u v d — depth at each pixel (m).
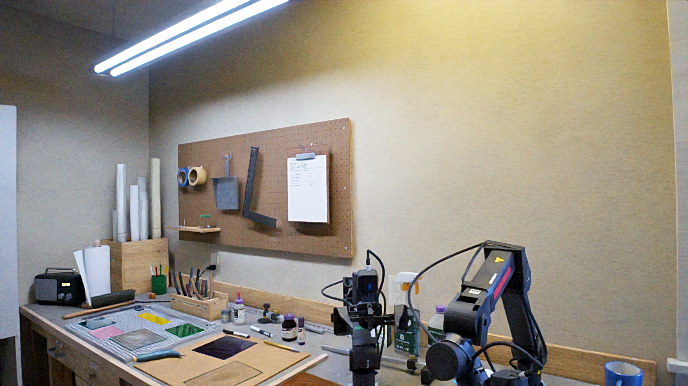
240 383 1.073
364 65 1.493
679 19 0.924
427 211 1.343
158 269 2.180
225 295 1.695
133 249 2.065
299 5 1.691
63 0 1.819
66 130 2.062
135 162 2.380
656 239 0.968
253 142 1.828
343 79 1.552
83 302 1.856
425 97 1.347
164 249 2.214
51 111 2.003
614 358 0.997
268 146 1.768
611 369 0.949
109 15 2.003
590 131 1.057
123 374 1.171
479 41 1.236
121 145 2.310
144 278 2.111
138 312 1.717
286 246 1.703
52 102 2.007
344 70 1.549
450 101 1.294
